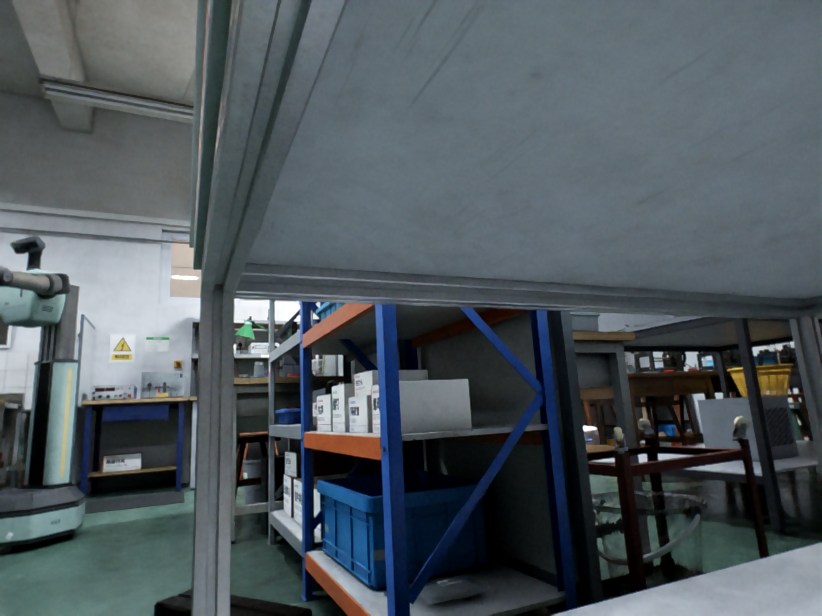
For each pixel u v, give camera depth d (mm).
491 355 1476
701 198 553
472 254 708
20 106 4963
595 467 1275
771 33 305
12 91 4935
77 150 5095
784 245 750
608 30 295
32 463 2724
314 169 440
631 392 3589
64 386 2780
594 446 3822
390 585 950
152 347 5016
